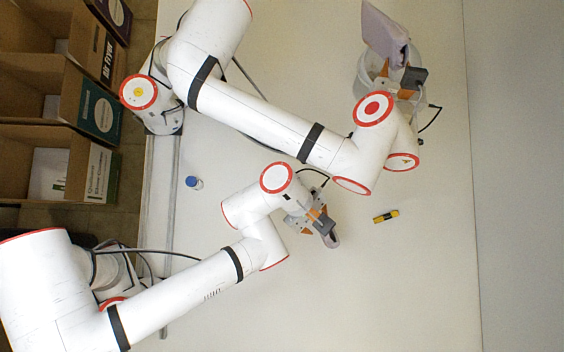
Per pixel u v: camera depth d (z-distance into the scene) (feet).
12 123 4.858
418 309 3.421
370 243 3.514
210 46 1.836
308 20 3.882
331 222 2.292
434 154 3.660
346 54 3.824
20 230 5.139
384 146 1.762
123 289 2.724
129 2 6.798
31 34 5.530
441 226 3.546
